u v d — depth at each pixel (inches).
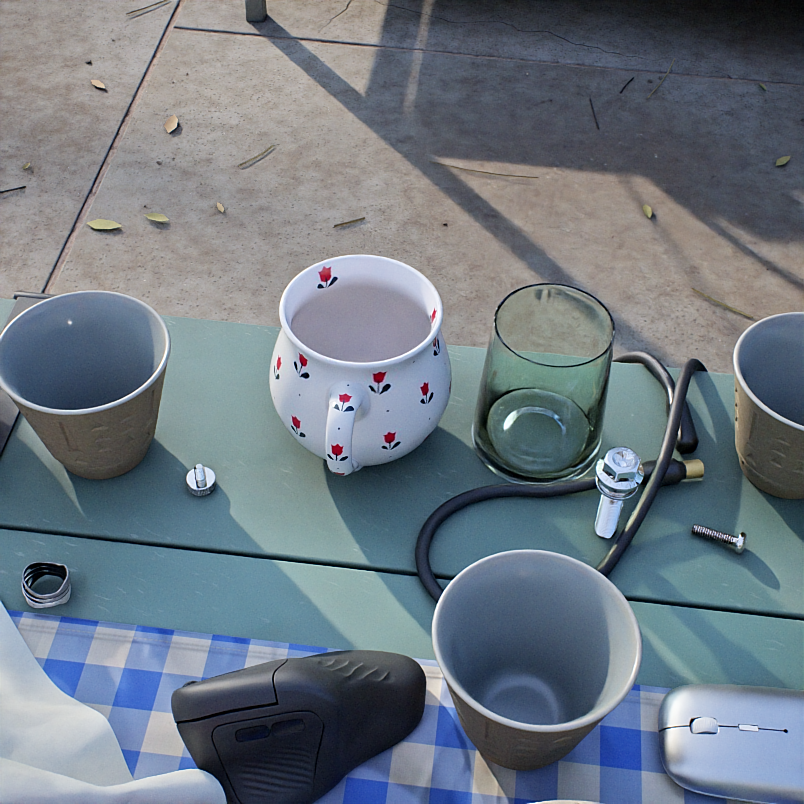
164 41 79.15
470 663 22.41
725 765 21.70
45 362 26.25
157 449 27.21
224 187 68.99
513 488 26.42
